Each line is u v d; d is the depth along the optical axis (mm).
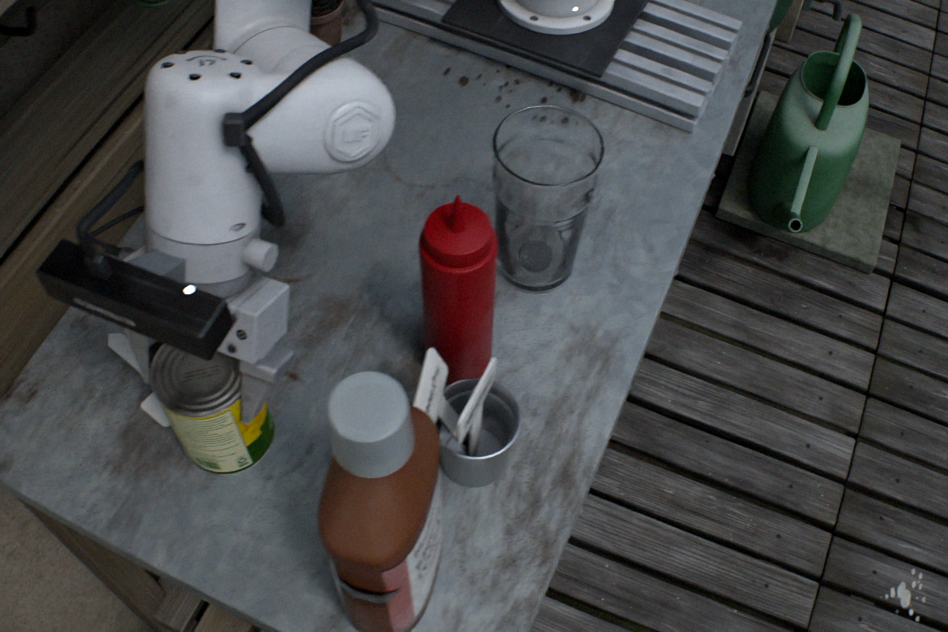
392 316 823
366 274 846
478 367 769
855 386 1792
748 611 1554
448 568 701
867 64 2304
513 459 752
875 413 1754
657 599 1551
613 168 924
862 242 1936
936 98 2248
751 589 1562
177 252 581
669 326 1851
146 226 590
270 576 692
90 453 741
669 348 1823
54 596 1110
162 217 572
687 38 975
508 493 736
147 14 770
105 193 809
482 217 660
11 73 754
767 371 1800
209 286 601
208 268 589
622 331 821
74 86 717
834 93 1702
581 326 823
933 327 1867
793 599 1553
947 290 1920
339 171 605
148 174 567
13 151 677
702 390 1774
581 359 804
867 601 1572
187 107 530
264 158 569
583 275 853
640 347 813
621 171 922
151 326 542
